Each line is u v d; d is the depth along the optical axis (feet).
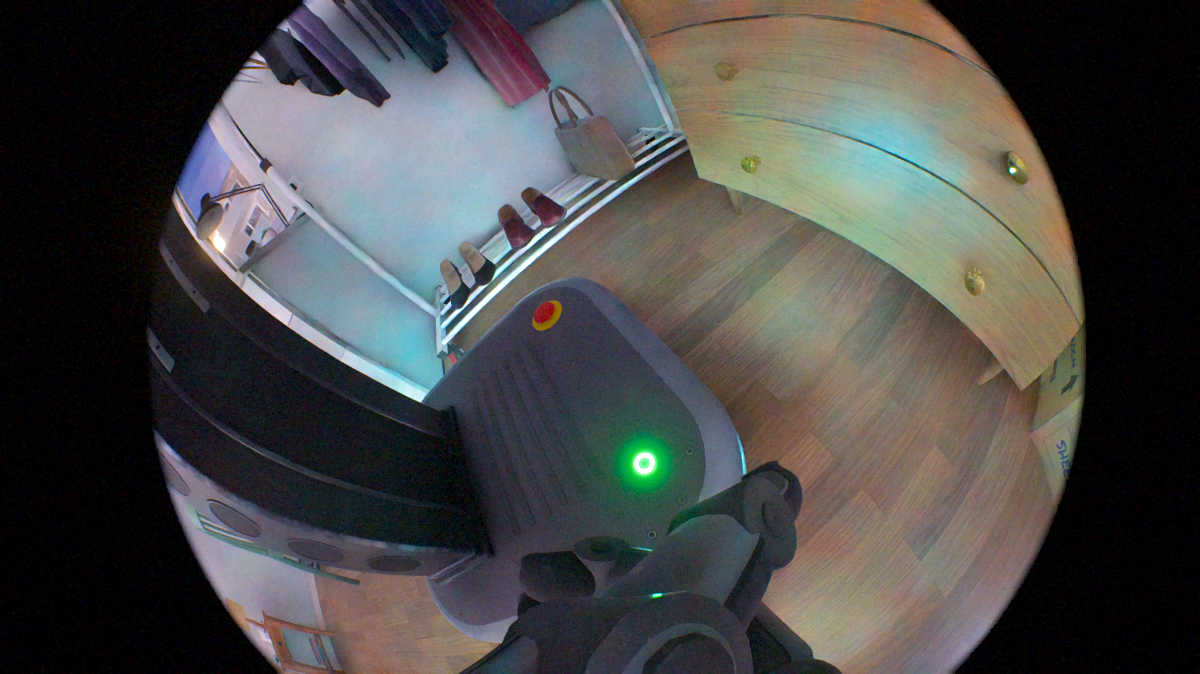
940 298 0.772
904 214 0.740
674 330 1.918
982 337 0.568
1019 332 0.312
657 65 1.213
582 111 2.980
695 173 2.778
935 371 0.972
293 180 1.462
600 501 0.747
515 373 1.152
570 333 1.122
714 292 1.924
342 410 0.657
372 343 1.986
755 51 0.707
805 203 1.283
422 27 0.739
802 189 1.225
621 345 0.985
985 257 0.411
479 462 1.005
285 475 0.333
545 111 2.780
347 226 2.338
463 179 2.880
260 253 0.920
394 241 2.850
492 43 1.269
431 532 0.668
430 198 2.800
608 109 3.098
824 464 1.132
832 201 1.098
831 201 1.105
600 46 2.367
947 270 0.658
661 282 2.179
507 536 0.798
